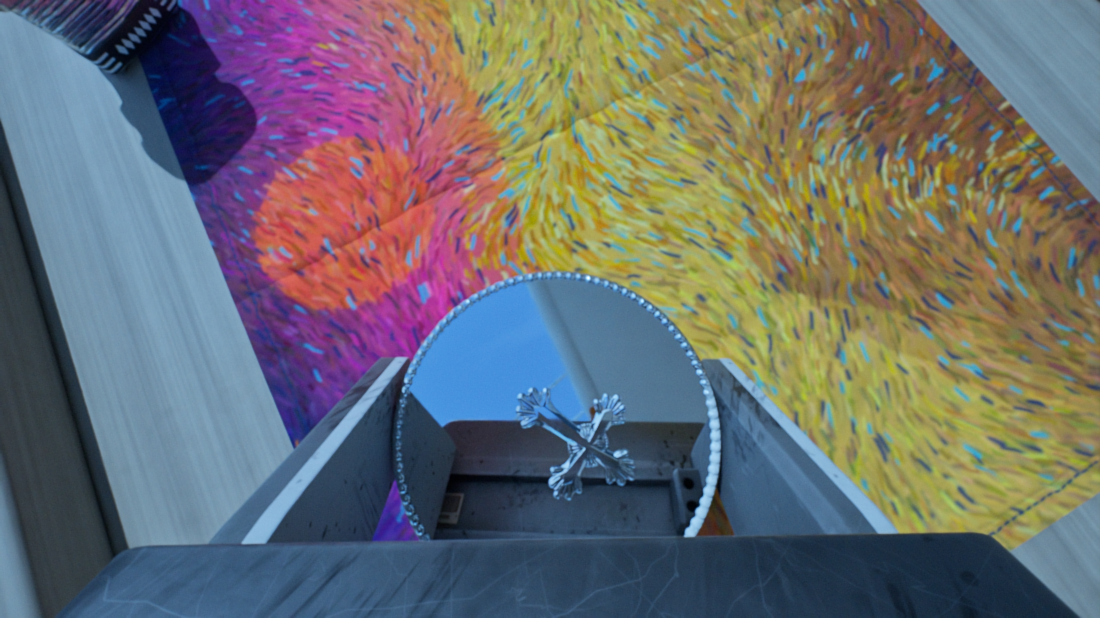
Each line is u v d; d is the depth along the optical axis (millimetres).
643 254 138
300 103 154
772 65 152
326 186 146
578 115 149
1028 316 131
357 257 140
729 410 85
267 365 134
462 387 91
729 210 141
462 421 90
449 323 94
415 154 148
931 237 137
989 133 144
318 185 146
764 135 146
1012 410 125
